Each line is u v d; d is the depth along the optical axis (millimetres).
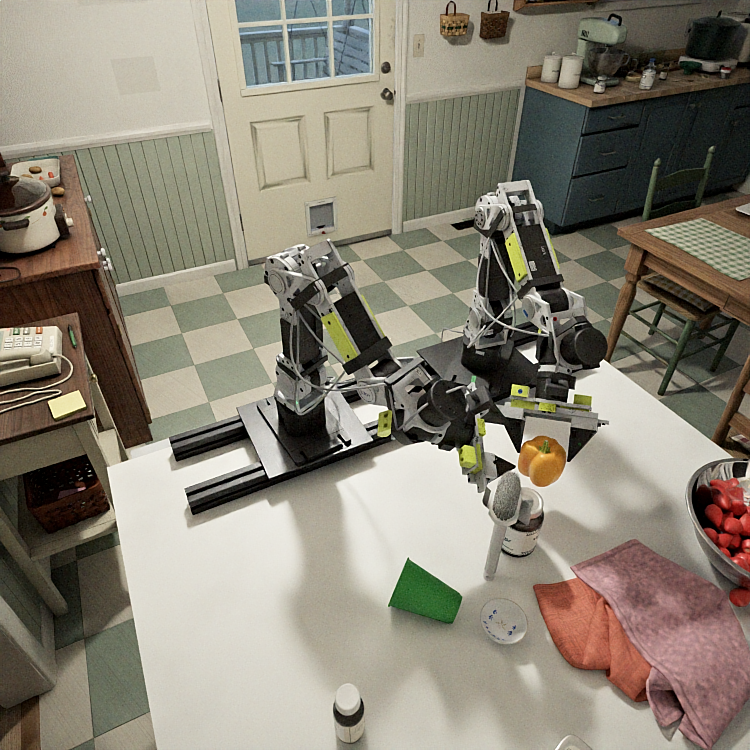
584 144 3471
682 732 782
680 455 1197
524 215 1112
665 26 3974
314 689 839
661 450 1208
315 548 1024
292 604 942
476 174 3976
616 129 3707
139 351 2902
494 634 888
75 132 2753
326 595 954
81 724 1572
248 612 931
